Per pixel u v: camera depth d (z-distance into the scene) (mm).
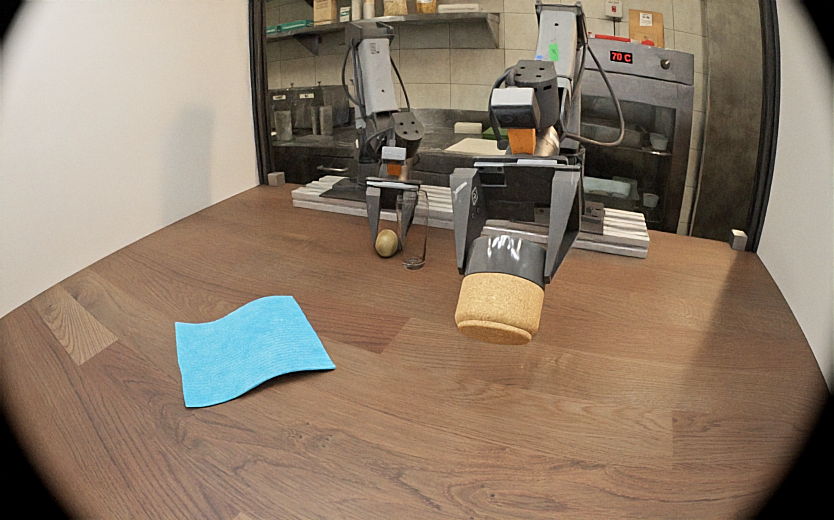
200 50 936
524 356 498
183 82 912
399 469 344
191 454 334
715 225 1684
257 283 682
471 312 354
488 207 458
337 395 442
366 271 723
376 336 549
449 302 626
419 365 492
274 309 573
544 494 303
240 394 425
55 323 507
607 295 618
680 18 1502
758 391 351
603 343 506
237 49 1059
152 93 829
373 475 337
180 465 317
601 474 312
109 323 535
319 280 694
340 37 2332
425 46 2147
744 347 438
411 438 383
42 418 307
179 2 819
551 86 412
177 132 932
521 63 449
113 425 343
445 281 686
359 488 322
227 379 449
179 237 875
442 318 587
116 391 398
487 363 491
